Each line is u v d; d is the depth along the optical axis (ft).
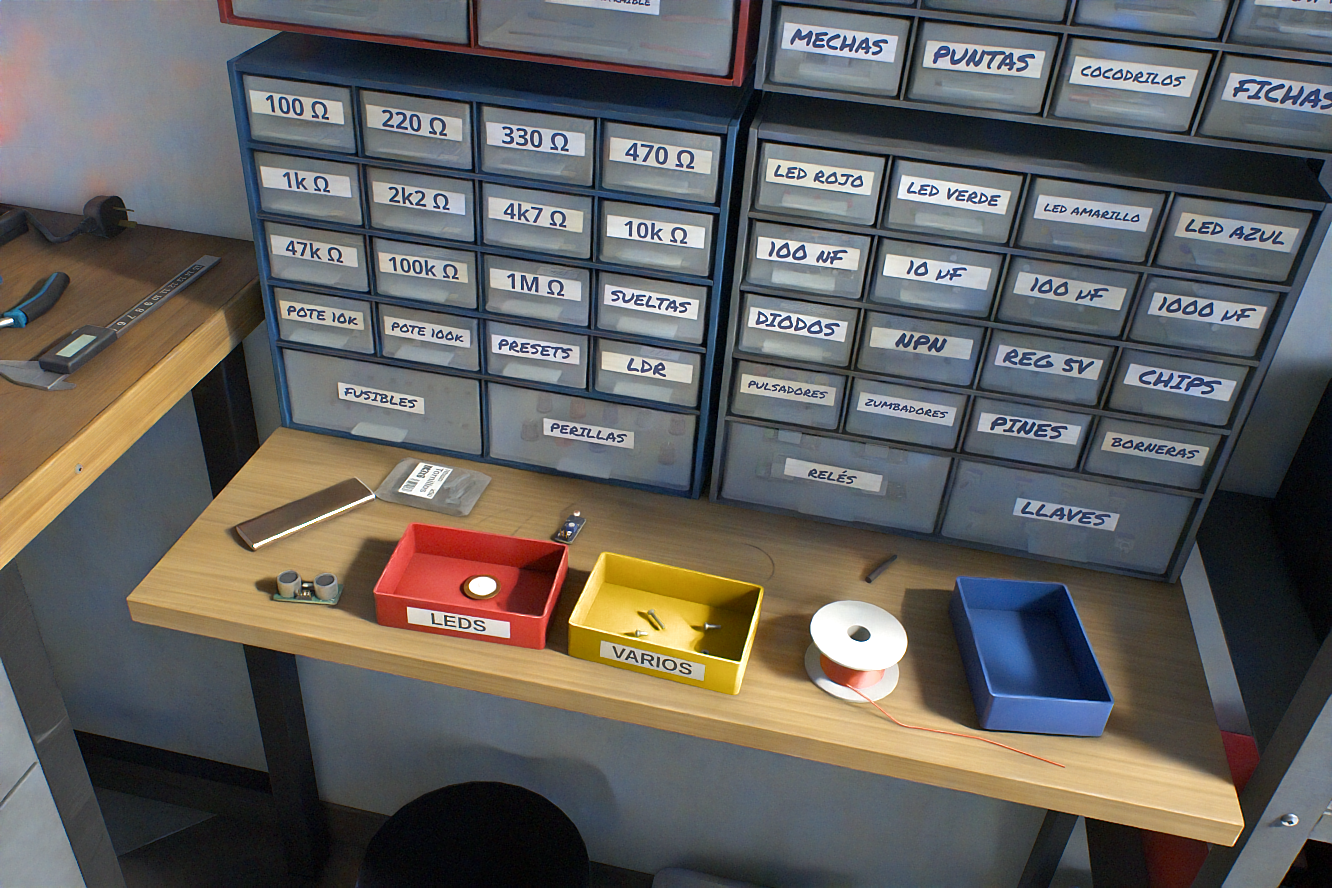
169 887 4.908
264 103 2.682
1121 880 3.456
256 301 3.255
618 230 2.670
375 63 2.692
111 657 4.779
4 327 2.952
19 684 2.797
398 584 2.709
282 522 2.835
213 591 2.663
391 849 4.235
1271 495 3.235
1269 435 3.136
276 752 4.517
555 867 4.396
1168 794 2.335
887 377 2.732
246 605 2.631
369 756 4.780
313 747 4.827
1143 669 2.628
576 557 2.836
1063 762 2.388
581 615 2.599
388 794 4.898
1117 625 2.745
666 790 4.497
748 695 2.491
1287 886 3.425
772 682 2.527
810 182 2.509
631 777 4.499
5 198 3.595
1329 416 2.818
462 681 2.539
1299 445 2.964
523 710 4.415
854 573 2.847
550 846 4.374
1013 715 2.407
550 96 2.568
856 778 4.232
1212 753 2.432
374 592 2.550
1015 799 2.377
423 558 2.791
